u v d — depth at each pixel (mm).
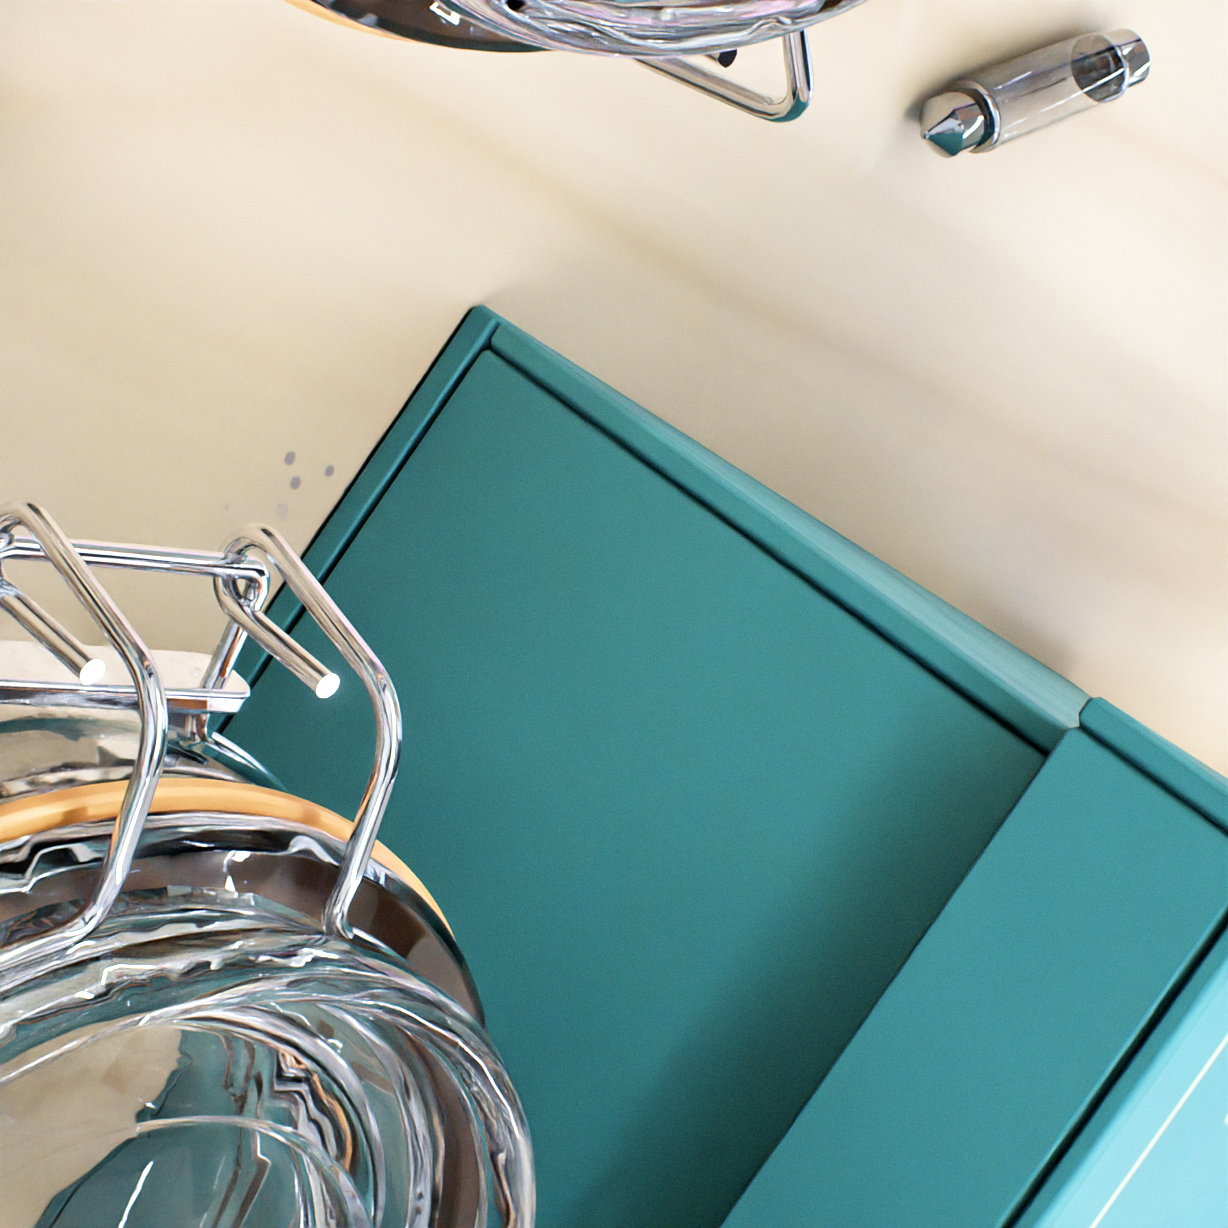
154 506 344
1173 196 430
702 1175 317
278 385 347
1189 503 468
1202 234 438
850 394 408
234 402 344
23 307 320
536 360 352
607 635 339
